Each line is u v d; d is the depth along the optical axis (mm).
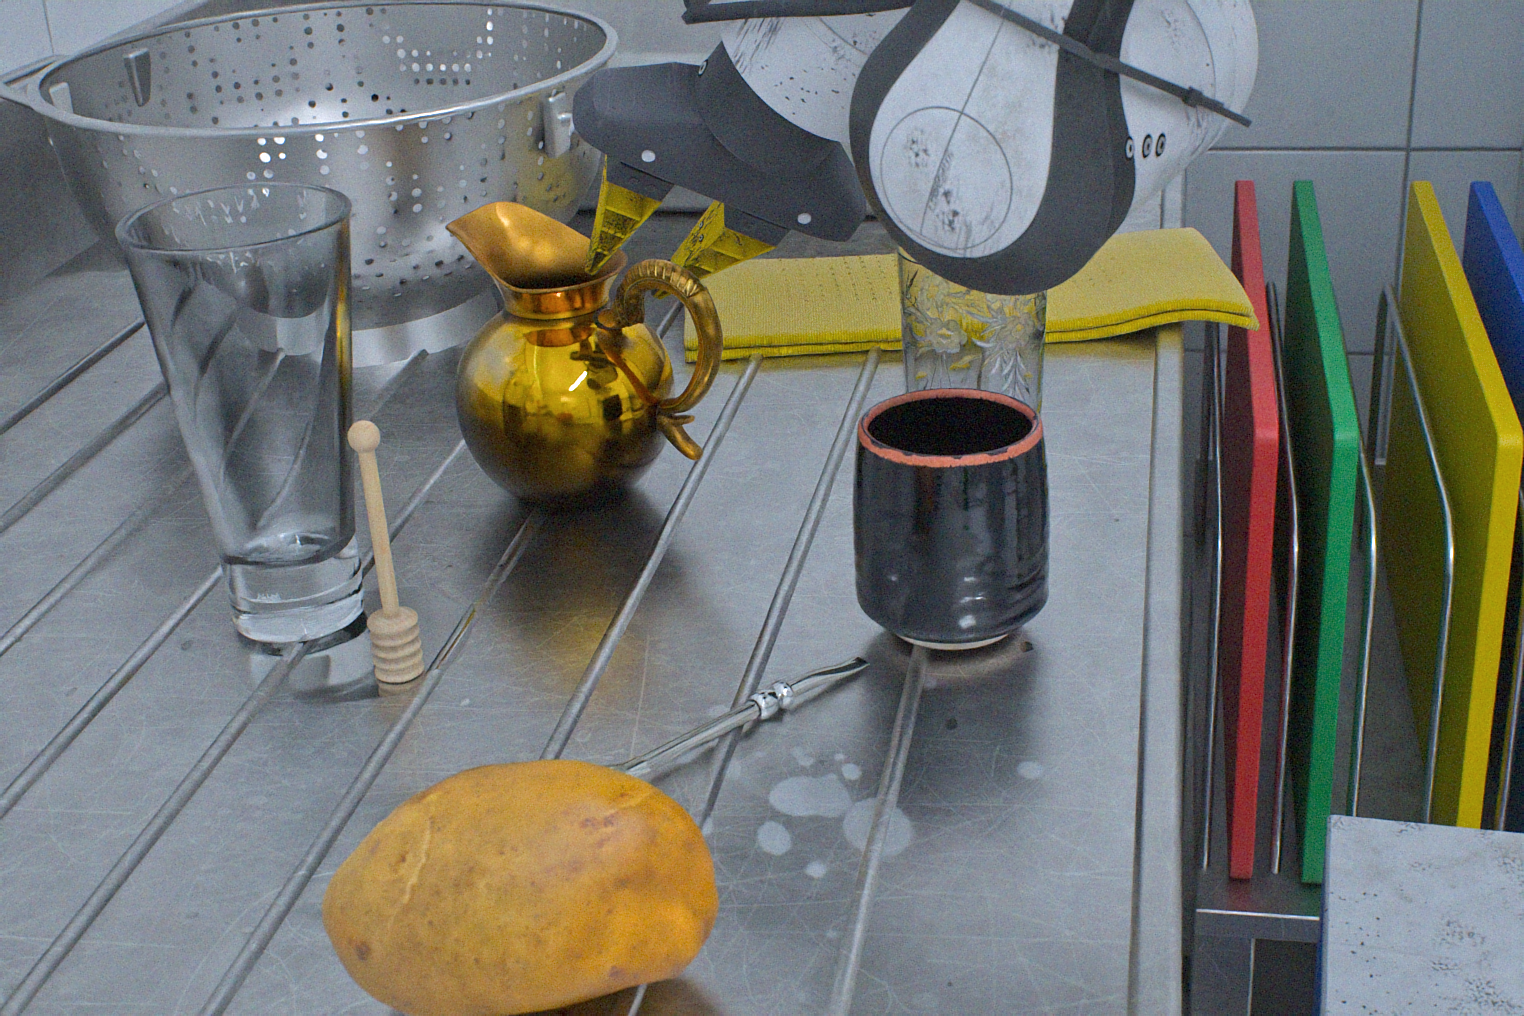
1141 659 820
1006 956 652
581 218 1405
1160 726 762
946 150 661
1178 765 739
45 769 783
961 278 696
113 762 786
